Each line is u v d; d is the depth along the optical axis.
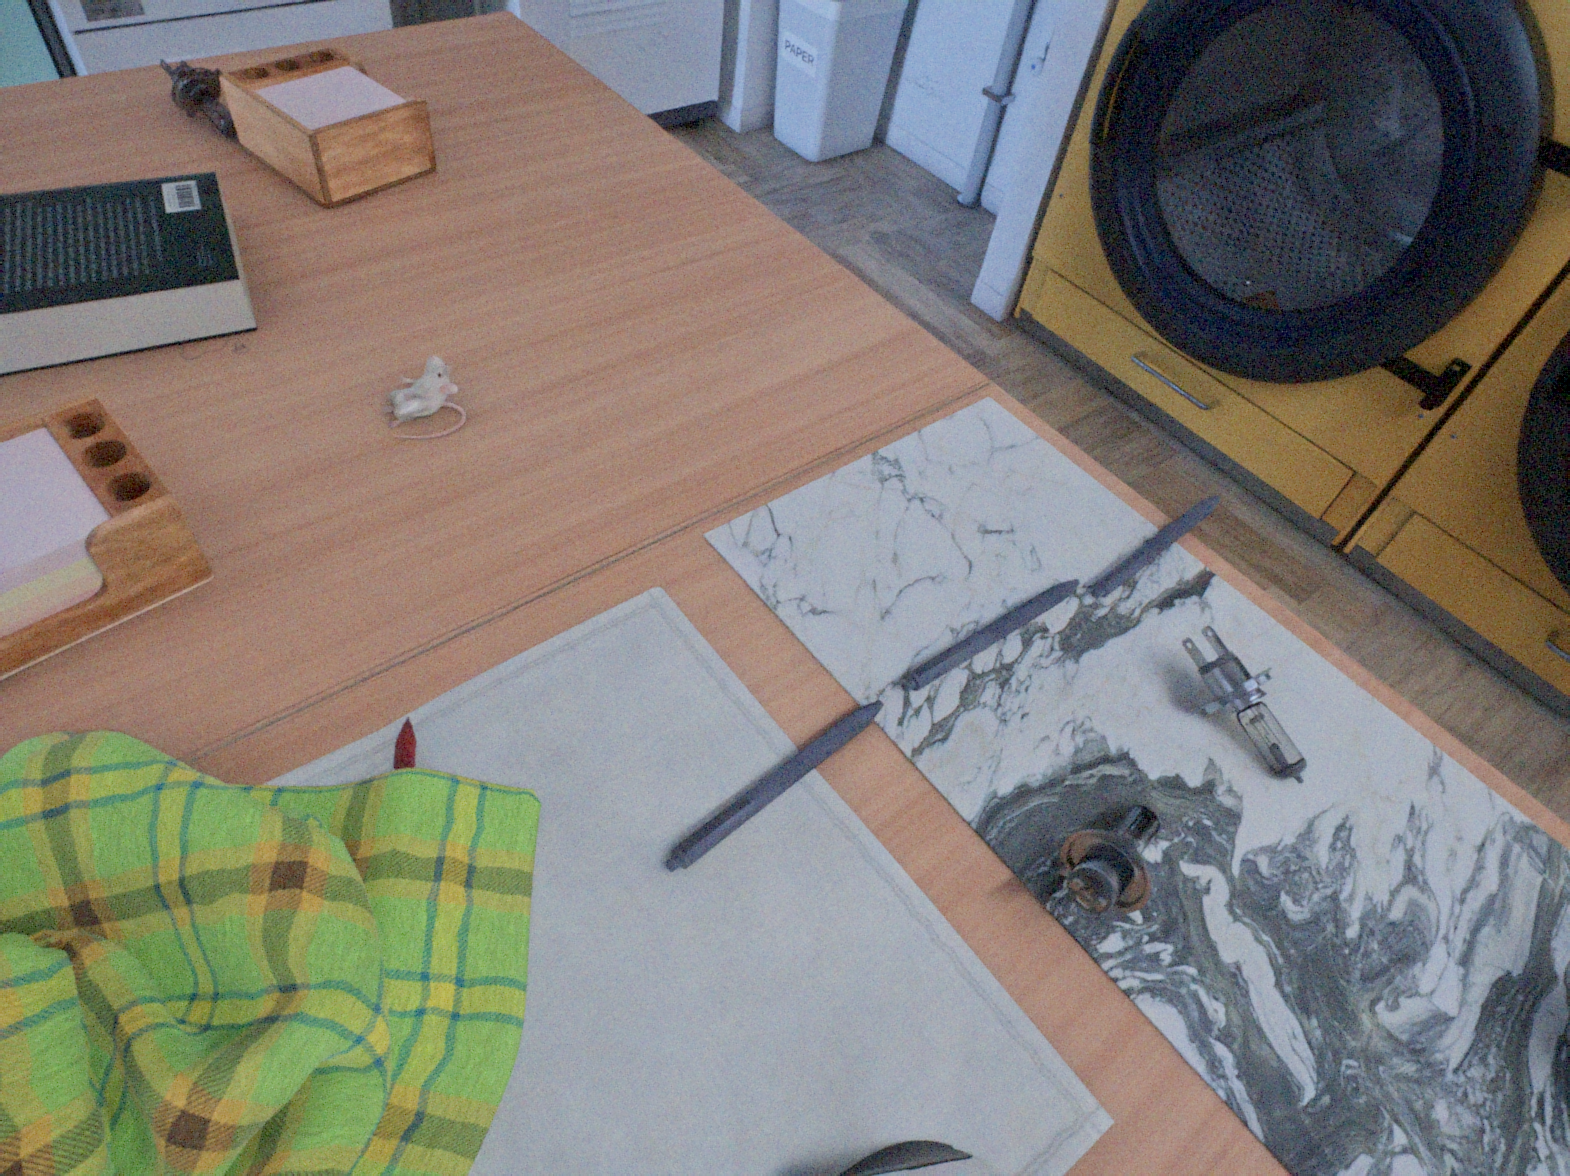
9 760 0.431
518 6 2.076
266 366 0.642
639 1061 0.391
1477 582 1.592
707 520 0.595
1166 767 0.511
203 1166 0.322
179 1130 0.318
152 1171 0.327
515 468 0.606
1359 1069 0.420
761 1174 0.371
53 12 1.676
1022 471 0.655
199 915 0.370
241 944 0.360
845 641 0.543
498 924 0.413
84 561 0.473
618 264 0.767
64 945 0.364
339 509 0.567
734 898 0.440
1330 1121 0.405
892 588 0.572
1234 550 1.768
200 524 0.549
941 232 2.404
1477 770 0.535
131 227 0.658
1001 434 0.678
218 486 0.569
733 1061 0.396
